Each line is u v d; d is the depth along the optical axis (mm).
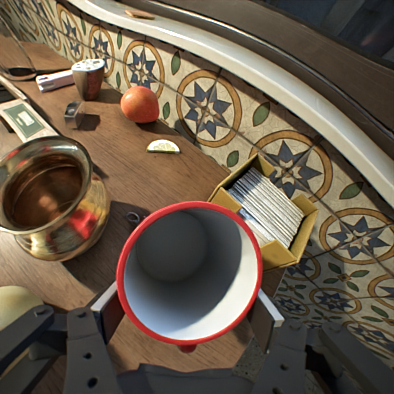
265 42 280
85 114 321
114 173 270
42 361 50
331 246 322
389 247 230
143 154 305
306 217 212
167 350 170
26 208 171
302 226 203
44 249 132
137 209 250
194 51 231
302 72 266
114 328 81
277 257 169
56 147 150
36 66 385
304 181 289
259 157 219
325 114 198
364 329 382
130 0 348
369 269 280
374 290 294
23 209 166
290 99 198
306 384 727
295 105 199
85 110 328
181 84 324
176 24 289
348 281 335
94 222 161
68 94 344
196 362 169
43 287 164
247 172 226
